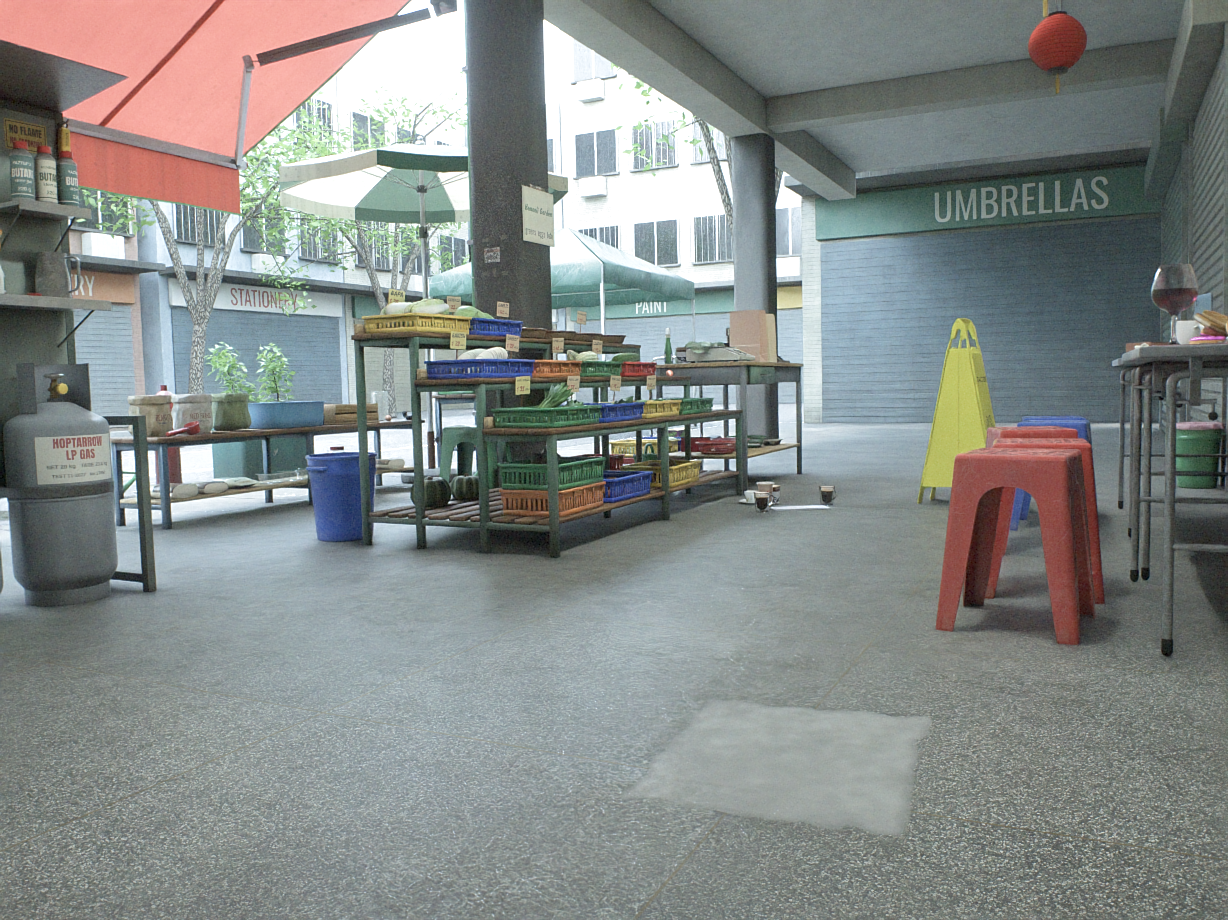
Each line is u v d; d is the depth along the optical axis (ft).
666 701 6.674
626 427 14.143
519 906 4.059
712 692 6.842
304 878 4.328
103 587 10.515
